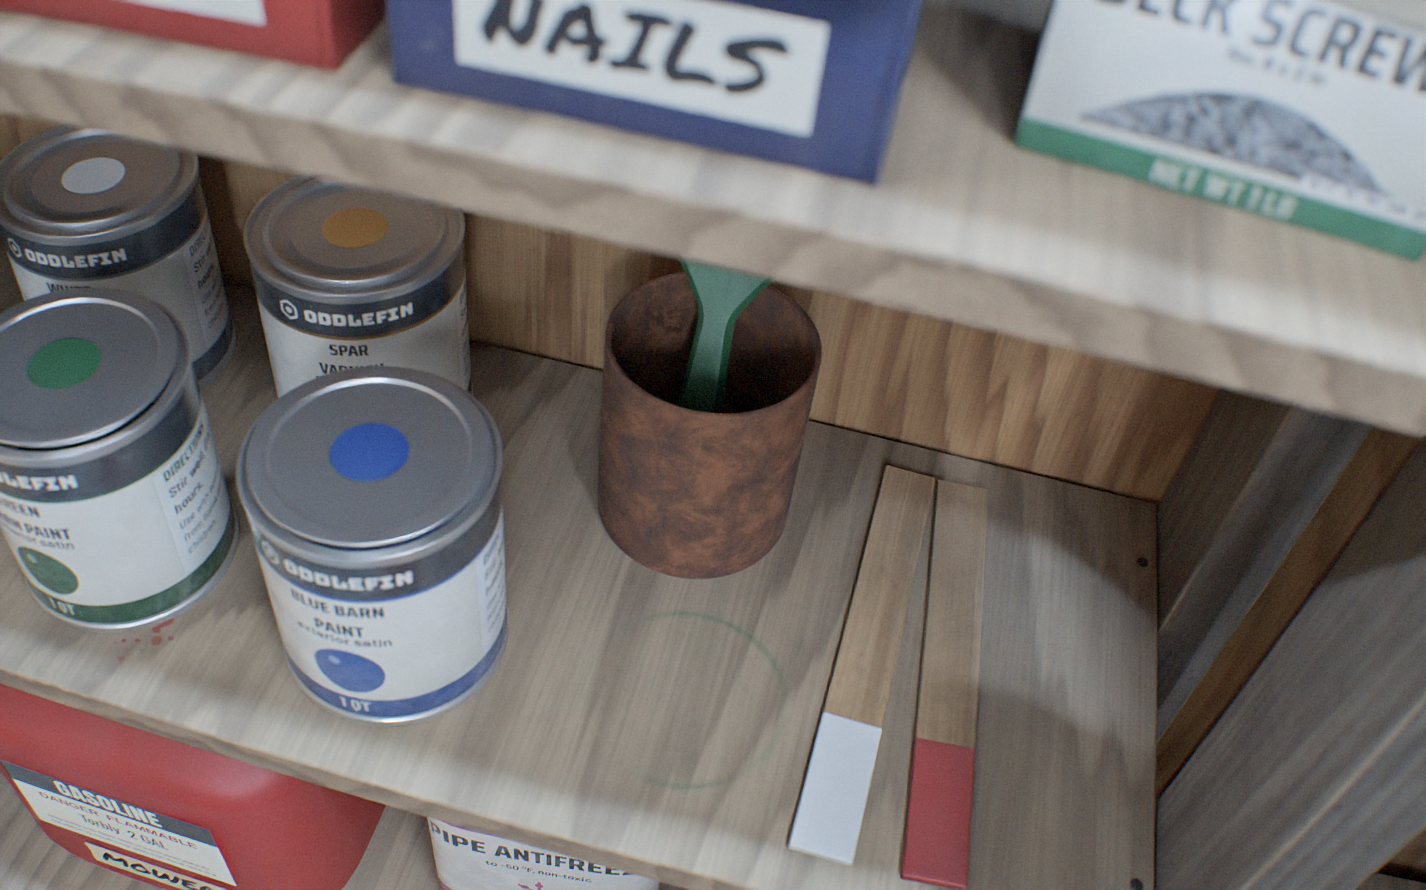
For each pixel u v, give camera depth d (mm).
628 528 619
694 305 626
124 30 306
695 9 268
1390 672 376
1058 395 667
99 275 597
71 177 610
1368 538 416
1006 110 323
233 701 554
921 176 297
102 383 511
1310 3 263
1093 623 637
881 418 708
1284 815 427
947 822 547
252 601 592
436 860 836
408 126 289
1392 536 398
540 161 285
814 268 287
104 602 554
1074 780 572
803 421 585
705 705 581
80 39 304
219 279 675
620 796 544
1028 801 562
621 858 529
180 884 824
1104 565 665
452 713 563
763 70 275
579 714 570
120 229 585
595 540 641
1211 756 516
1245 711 491
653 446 568
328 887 841
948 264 278
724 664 597
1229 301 276
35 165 617
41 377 509
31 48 299
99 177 612
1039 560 662
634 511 607
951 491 685
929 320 652
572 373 723
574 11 275
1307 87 276
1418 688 355
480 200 295
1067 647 625
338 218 608
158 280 619
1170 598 634
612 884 804
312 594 488
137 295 553
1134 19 278
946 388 682
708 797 548
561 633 600
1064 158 308
